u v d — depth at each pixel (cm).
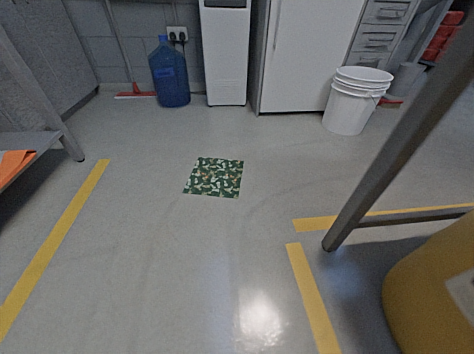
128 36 147.7
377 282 60.9
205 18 116.1
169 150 110.2
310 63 122.1
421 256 47.2
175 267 62.6
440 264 40.4
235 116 144.1
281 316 53.7
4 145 77.5
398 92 181.5
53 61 119.5
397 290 50.6
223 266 63.3
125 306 54.5
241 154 109.1
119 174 94.4
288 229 74.1
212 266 63.2
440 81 29.9
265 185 91.4
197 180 92.0
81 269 61.4
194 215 77.8
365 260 66.0
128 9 137.4
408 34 170.2
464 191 91.9
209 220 76.2
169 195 85.2
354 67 124.6
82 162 100.4
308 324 52.5
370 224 58.3
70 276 59.8
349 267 64.1
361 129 126.9
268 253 66.9
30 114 102.5
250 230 73.4
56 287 57.5
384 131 133.1
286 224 75.8
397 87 180.1
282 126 134.6
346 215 54.3
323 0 101.7
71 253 65.1
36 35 108.9
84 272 60.8
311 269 63.3
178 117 140.6
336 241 61.7
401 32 116.6
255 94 139.3
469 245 35.7
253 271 62.4
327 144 119.1
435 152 115.6
